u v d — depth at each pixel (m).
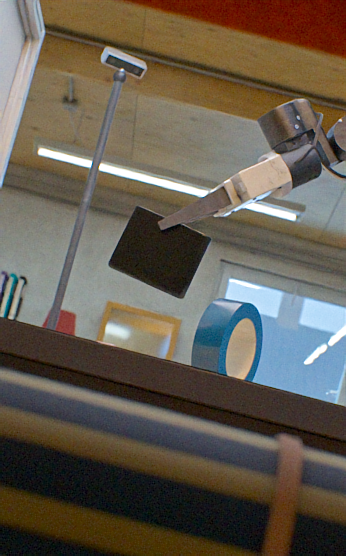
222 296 8.830
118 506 0.526
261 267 8.814
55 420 0.545
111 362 1.418
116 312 8.594
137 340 8.572
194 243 1.901
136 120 7.822
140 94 7.073
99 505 0.526
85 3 6.730
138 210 1.918
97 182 8.818
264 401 1.417
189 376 1.418
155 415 0.567
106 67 7.026
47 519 0.523
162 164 8.305
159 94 7.014
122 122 7.890
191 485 0.535
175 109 7.571
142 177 7.789
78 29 6.992
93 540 0.522
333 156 1.982
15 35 2.752
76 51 7.033
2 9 2.546
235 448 0.556
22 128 8.313
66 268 2.786
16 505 0.523
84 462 0.534
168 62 7.016
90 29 6.962
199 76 7.036
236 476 0.542
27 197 8.830
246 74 7.003
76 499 0.526
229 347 1.747
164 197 8.778
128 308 8.594
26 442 0.535
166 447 0.546
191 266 1.894
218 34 6.696
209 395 1.416
